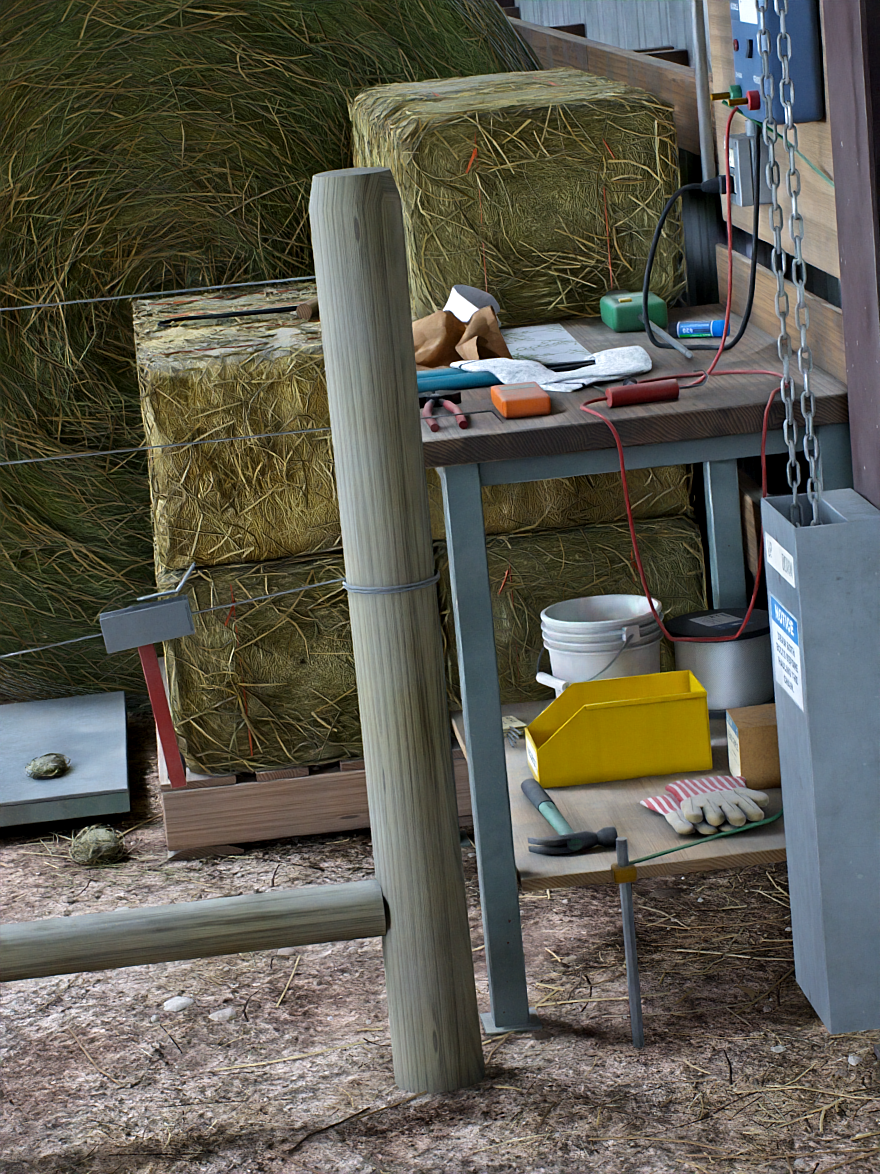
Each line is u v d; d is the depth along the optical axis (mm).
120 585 6436
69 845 5633
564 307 5385
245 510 5378
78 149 6247
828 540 3948
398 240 4120
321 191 4098
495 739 4455
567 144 5323
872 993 4075
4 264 6284
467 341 4877
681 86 5672
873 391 3972
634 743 4921
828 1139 4059
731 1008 4544
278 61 6242
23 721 6223
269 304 5967
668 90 5812
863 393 4029
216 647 5433
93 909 5262
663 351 4901
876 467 4003
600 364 4726
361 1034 4578
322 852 5452
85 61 6216
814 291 5705
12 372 6325
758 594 6589
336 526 5408
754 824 4393
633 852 4568
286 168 6296
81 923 4278
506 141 5310
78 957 4267
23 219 6268
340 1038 4571
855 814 4024
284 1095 4376
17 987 4918
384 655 4212
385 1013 4653
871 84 3941
